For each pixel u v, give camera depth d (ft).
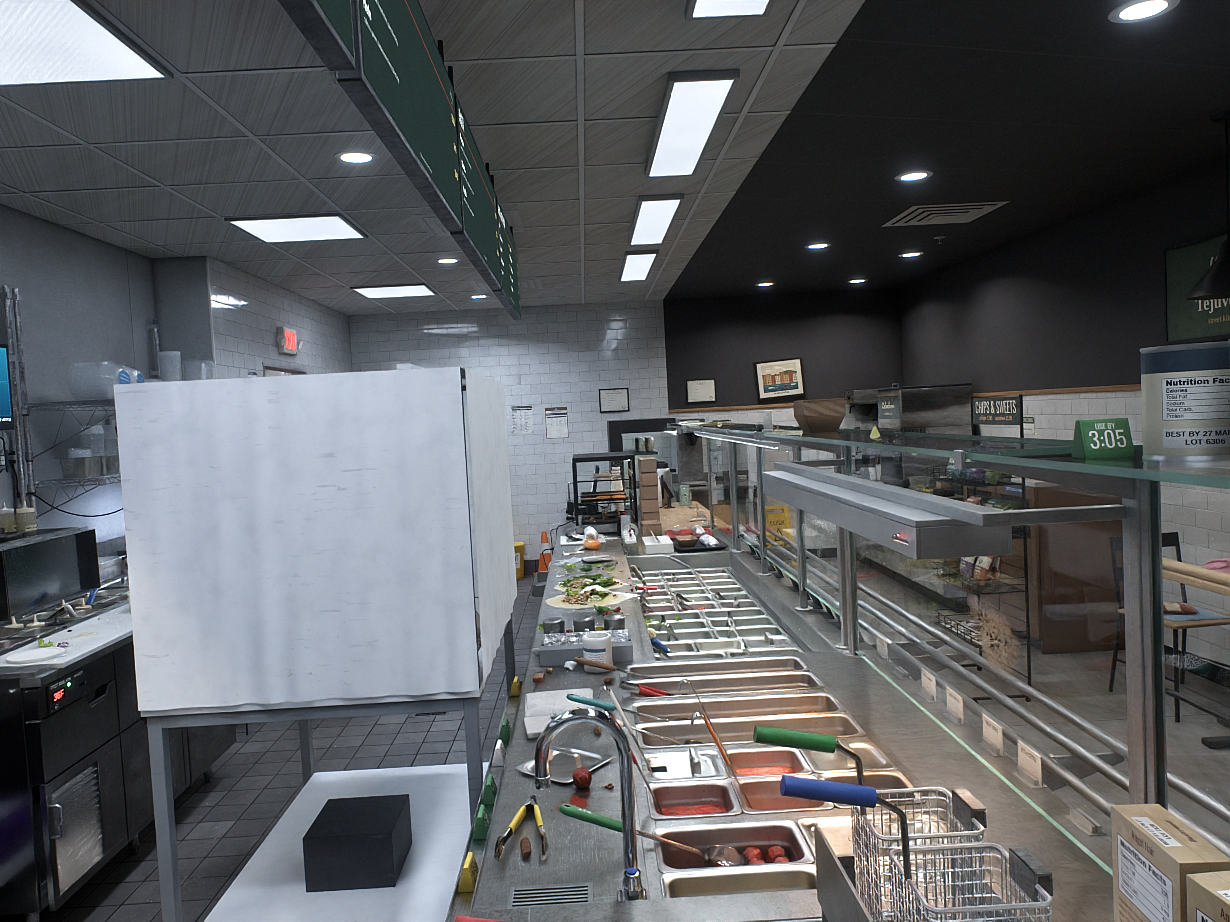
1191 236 15.828
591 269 23.142
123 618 11.480
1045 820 5.282
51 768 9.205
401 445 7.648
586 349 30.209
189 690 7.703
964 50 9.772
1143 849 3.563
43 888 9.320
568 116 11.258
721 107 10.912
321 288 23.918
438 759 14.145
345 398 7.618
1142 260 17.233
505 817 5.700
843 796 3.222
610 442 24.704
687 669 8.919
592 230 18.258
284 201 14.665
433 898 8.572
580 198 15.489
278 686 7.715
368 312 29.452
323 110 10.581
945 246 22.468
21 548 12.170
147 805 11.095
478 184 10.955
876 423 28.254
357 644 7.710
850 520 5.687
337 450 7.642
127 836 10.622
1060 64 10.344
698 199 16.021
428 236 18.008
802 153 13.455
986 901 3.844
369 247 18.796
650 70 9.873
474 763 7.853
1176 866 3.337
